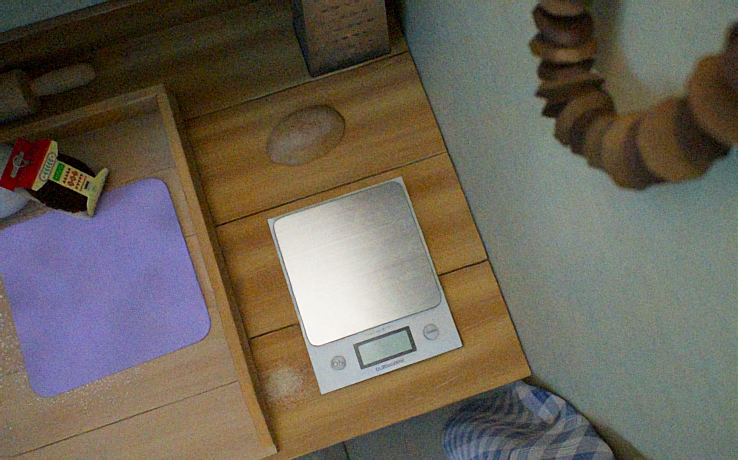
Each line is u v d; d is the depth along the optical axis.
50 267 0.748
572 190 0.452
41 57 0.804
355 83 0.817
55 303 0.739
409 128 0.804
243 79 0.819
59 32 0.770
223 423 0.716
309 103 0.812
